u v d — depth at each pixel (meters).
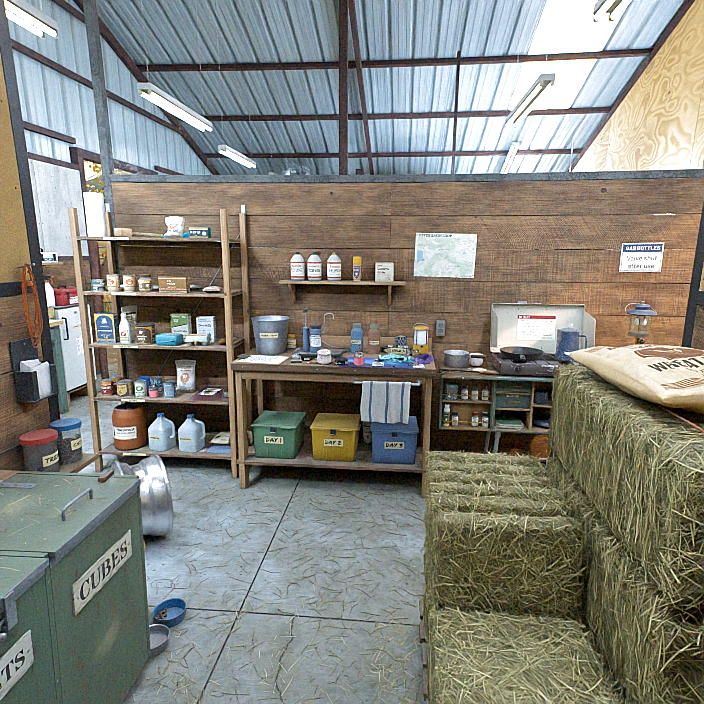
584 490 1.579
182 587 2.448
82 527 1.496
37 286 2.060
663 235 3.373
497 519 1.506
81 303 3.422
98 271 5.426
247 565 2.610
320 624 2.213
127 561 1.773
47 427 2.139
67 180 5.788
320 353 3.220
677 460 1.063
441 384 3.259
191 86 7.689
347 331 3.709
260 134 8.918
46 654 1.394
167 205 3.656
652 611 1.170
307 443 3.684
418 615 2.271
